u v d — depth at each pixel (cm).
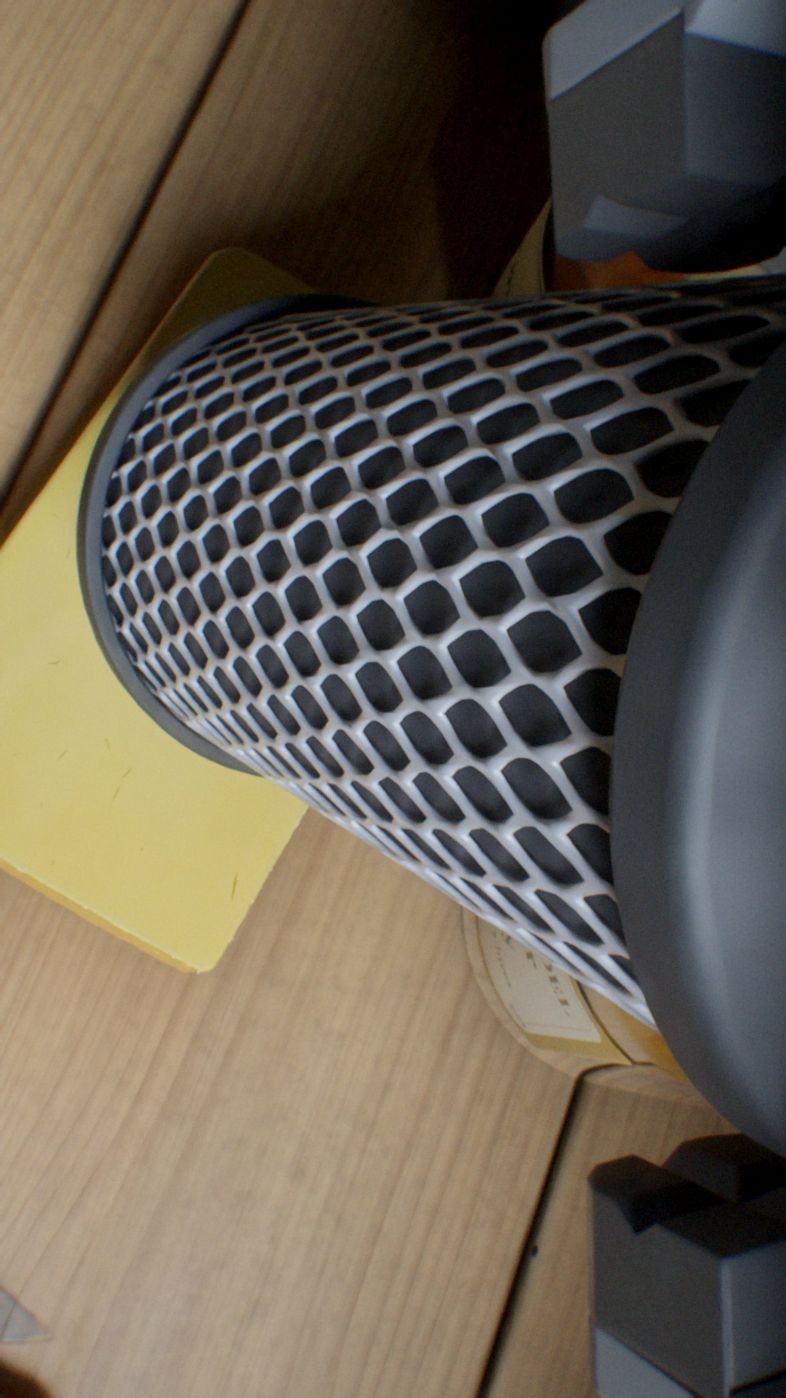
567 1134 28.8
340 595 11.5
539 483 9.2
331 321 15.5
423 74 32.6
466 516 9.9
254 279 26.3
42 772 23.5
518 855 9.5
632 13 8.6
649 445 8.5
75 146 30.1
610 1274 9.4
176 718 18.0
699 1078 8.3
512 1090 28.5
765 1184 9.8
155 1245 26.3
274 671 12.9
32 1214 25.9
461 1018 28.5
